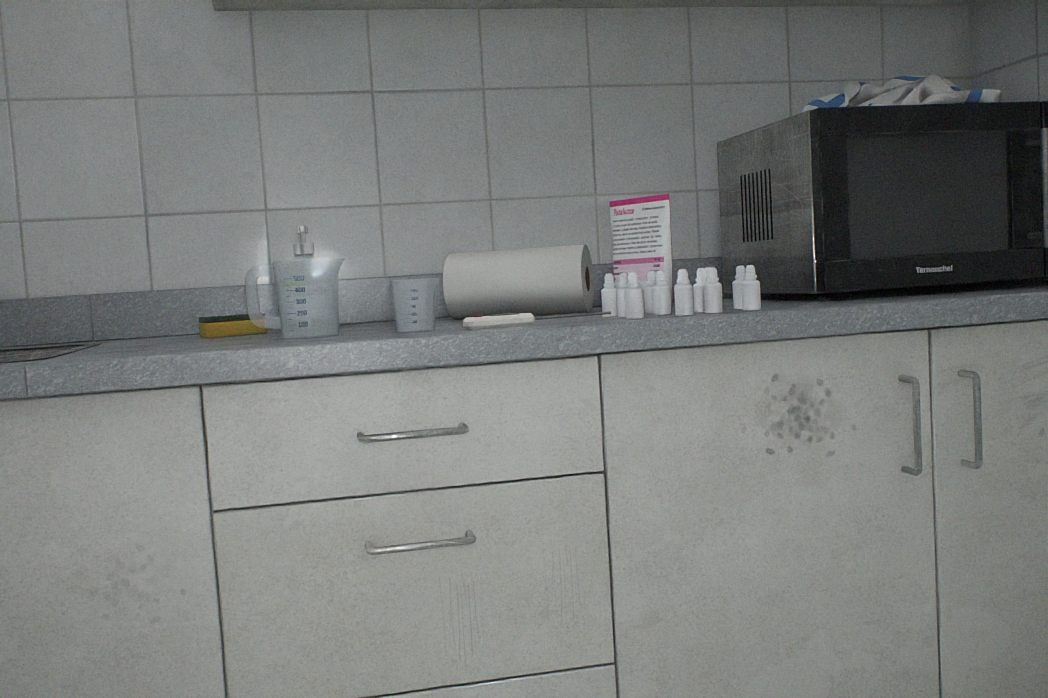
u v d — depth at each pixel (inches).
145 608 49.00
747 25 77.23
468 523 51.98
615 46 75.25
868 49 79.36
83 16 67.78
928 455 57.09
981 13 79.45
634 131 75.93
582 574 53.38
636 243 61.85
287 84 70.69
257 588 50.02
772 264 67.04
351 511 50.73
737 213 71.79
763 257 68.27
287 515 50.11
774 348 54.82
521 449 52.31
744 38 77.25
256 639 50.16
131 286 69.40
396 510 51.19
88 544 48.30
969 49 81.12
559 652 53.38
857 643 56.89
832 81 78.95
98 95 68.26
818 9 78.32
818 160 60.13
